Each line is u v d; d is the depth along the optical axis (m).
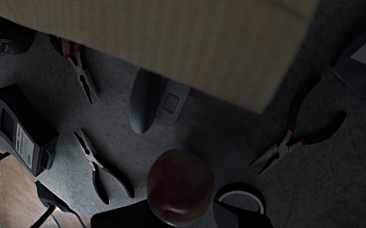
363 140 0.198
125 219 0.167
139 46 0.088
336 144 0.209
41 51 0.275
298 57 0.194
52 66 0.277
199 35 0.076
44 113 0.313
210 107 0.236
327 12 0.169
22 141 0.288
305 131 0.216
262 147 0.236
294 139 0.221
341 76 0.172
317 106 0.204
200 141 0.255
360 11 0.165
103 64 0.255
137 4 0.077
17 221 2.427
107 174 0.317
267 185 0.251
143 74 0.183
